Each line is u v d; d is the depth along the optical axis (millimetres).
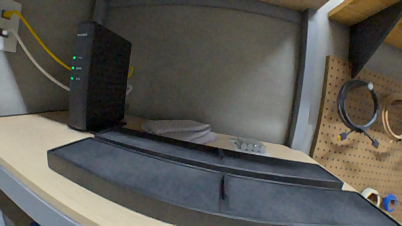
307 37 362
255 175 188
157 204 114
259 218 106
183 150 229
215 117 472
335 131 389
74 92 253
